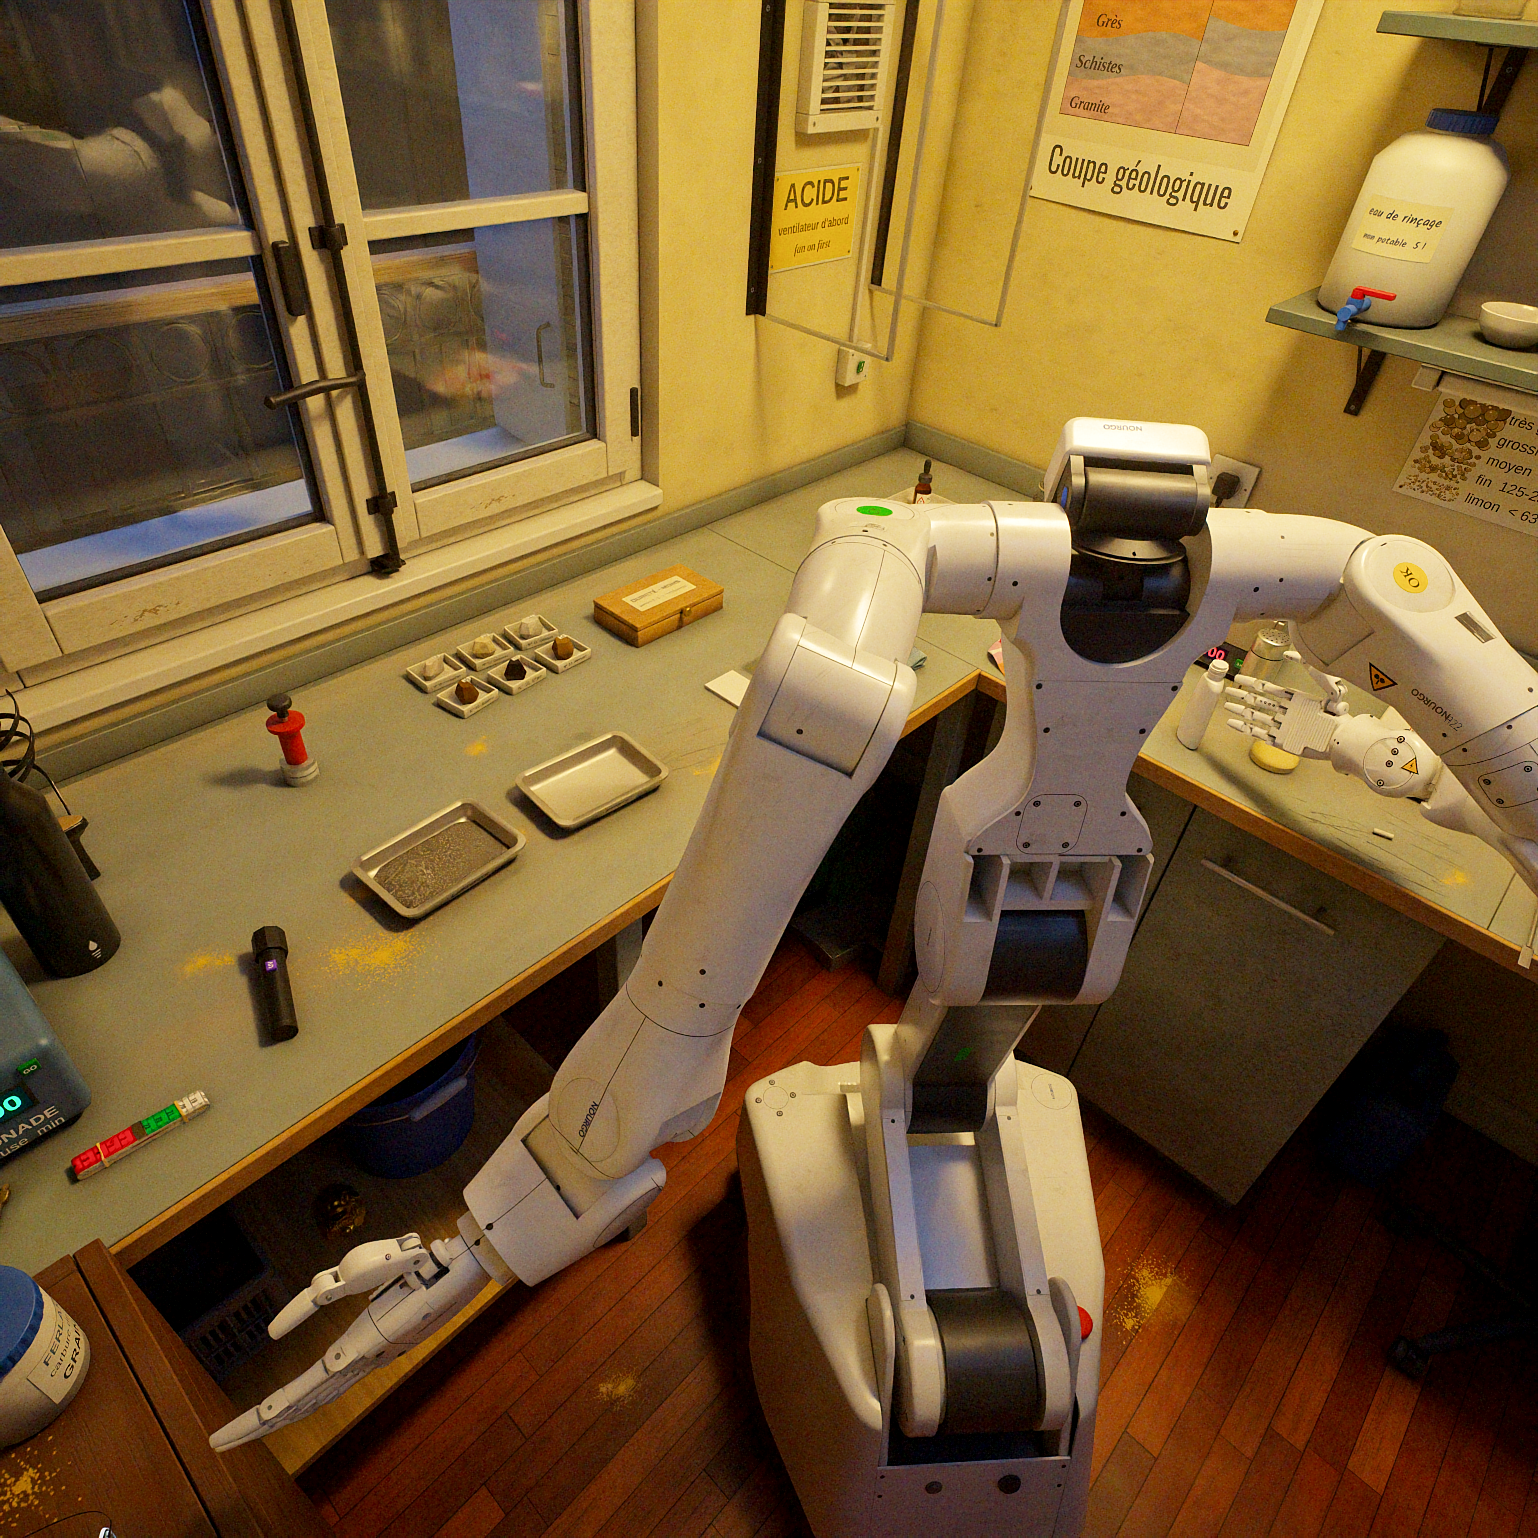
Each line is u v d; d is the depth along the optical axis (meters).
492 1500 1.450
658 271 1.544
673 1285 1.693
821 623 0.600
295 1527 0.869
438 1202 1.551
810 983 2.200
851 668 0.572
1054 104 1.737
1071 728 0.919
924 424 2.212
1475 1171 1.964
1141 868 1.021
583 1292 1.675
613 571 1.735
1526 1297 1.669
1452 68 1.376
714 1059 0.649
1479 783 0.815
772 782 0.575
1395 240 1.345
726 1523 1.448
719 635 1.601
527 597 1.649
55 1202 0.850
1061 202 1.800
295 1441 1.302
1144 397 1.854
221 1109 0.923
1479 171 1.280
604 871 1.186
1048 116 1.753
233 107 1.069
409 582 1.474
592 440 1.670
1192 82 1.584
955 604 0.849
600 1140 0.632
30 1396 0.651
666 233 1.519
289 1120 0.919
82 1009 0.995
